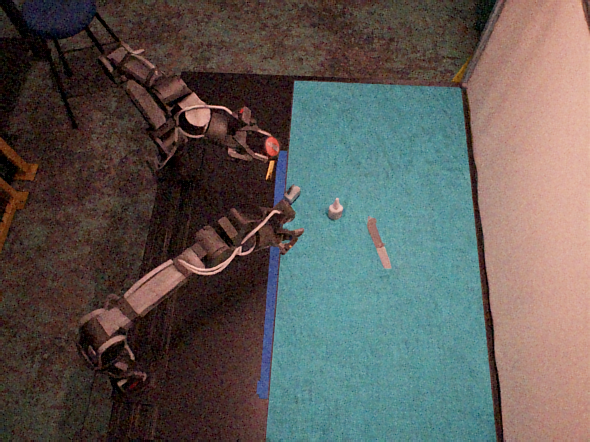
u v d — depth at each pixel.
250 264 1.455
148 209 2.423
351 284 1.423
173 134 1.442
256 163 1.603
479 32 2.884
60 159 2.554
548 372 1.040
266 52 2.843
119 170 2.520
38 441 1.984
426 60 2.800
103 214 2.415
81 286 2.260
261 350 1.349
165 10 2.998
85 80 2.775
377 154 1.609
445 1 2.996
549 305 1.054
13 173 2.401
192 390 1.307
